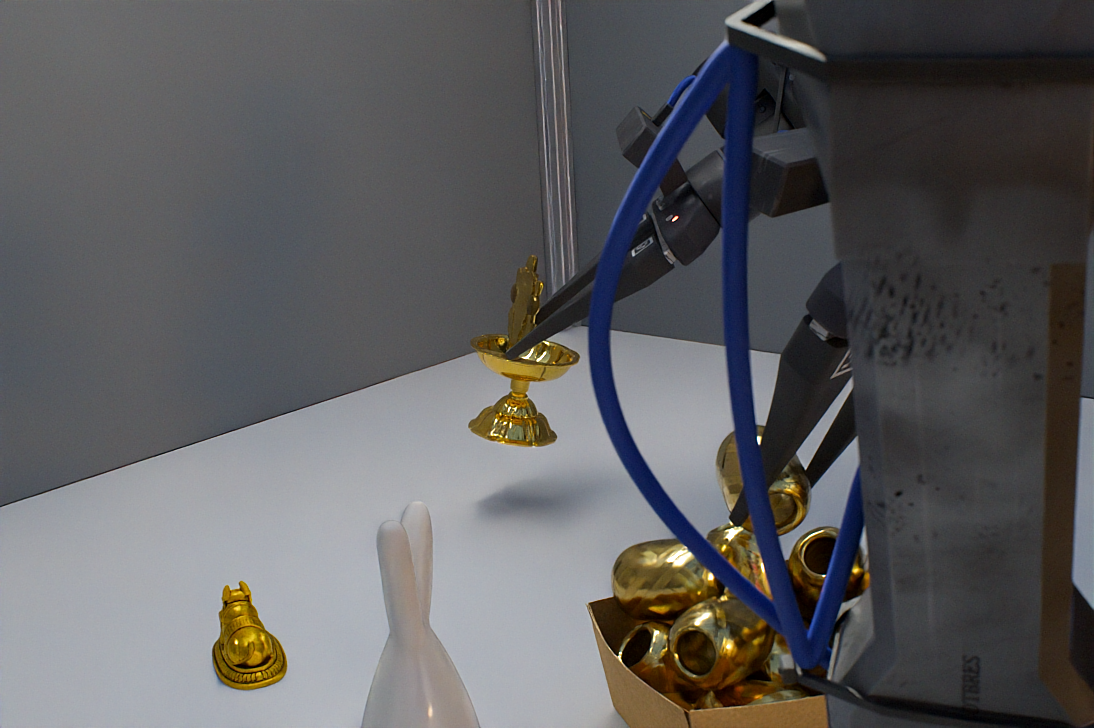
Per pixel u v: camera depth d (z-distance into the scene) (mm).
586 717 779
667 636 706
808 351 594
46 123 1163
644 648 757
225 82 1296
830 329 577
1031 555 328
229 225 1320
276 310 1376
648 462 1196
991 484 317
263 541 1065
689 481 1145
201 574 1009
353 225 1440
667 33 1525
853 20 270
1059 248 272
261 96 1329
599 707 790
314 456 1262
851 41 271
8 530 1118
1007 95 262
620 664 710
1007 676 358
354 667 854
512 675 833
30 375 1181
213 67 1283
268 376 1379
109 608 959
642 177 331
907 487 326
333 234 1420
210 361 1323
